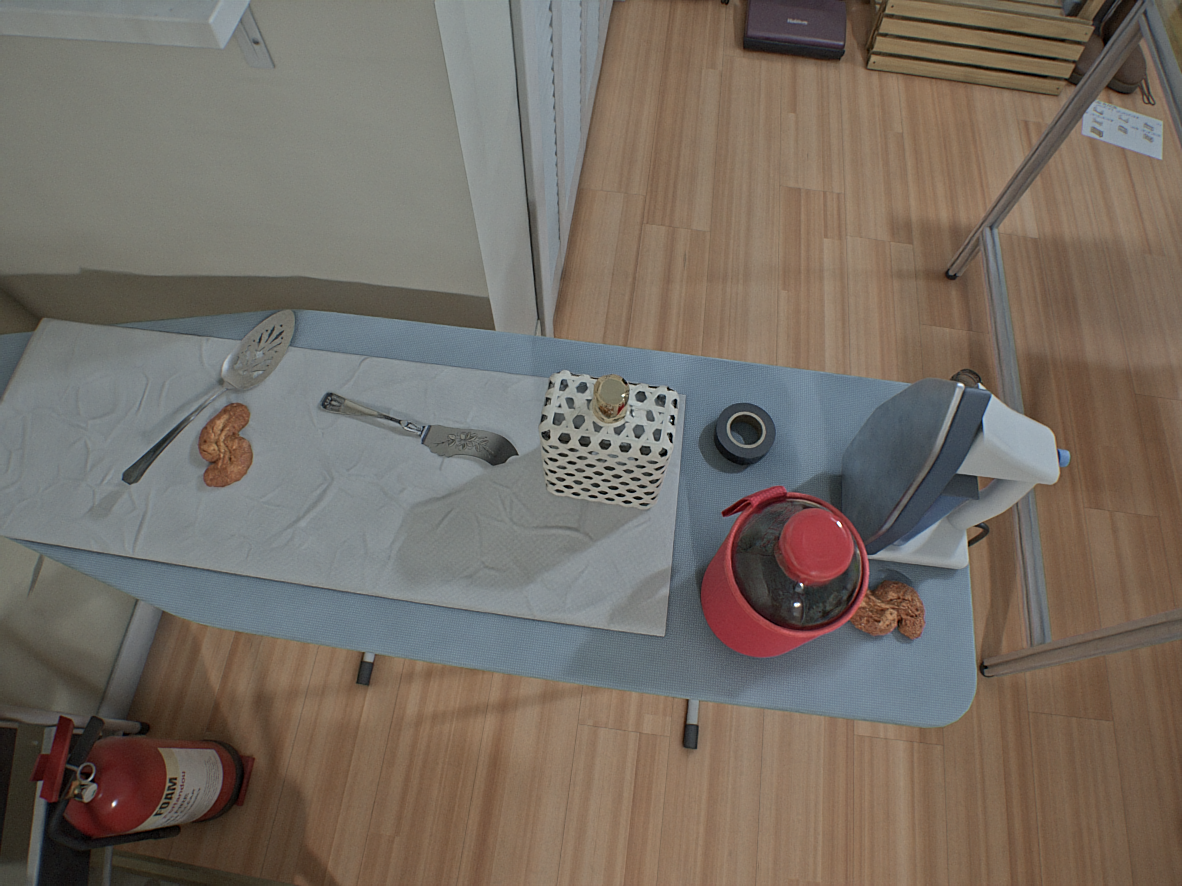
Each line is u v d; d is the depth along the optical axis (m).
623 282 1.886
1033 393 1.774
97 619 1.326
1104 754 1.427
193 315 1.029
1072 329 1.856
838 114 2.161
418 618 0.670
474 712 1.448
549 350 0.791
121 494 0.711
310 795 1.376
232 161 0.722
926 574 0.695
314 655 1.486
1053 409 1.756
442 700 1.456
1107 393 1.778
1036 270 1.933
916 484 0.537
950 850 1.354
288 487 0.718
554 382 0.608
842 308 1.866
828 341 1.824
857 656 0.663
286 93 0.632
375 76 0.604
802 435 0.755
